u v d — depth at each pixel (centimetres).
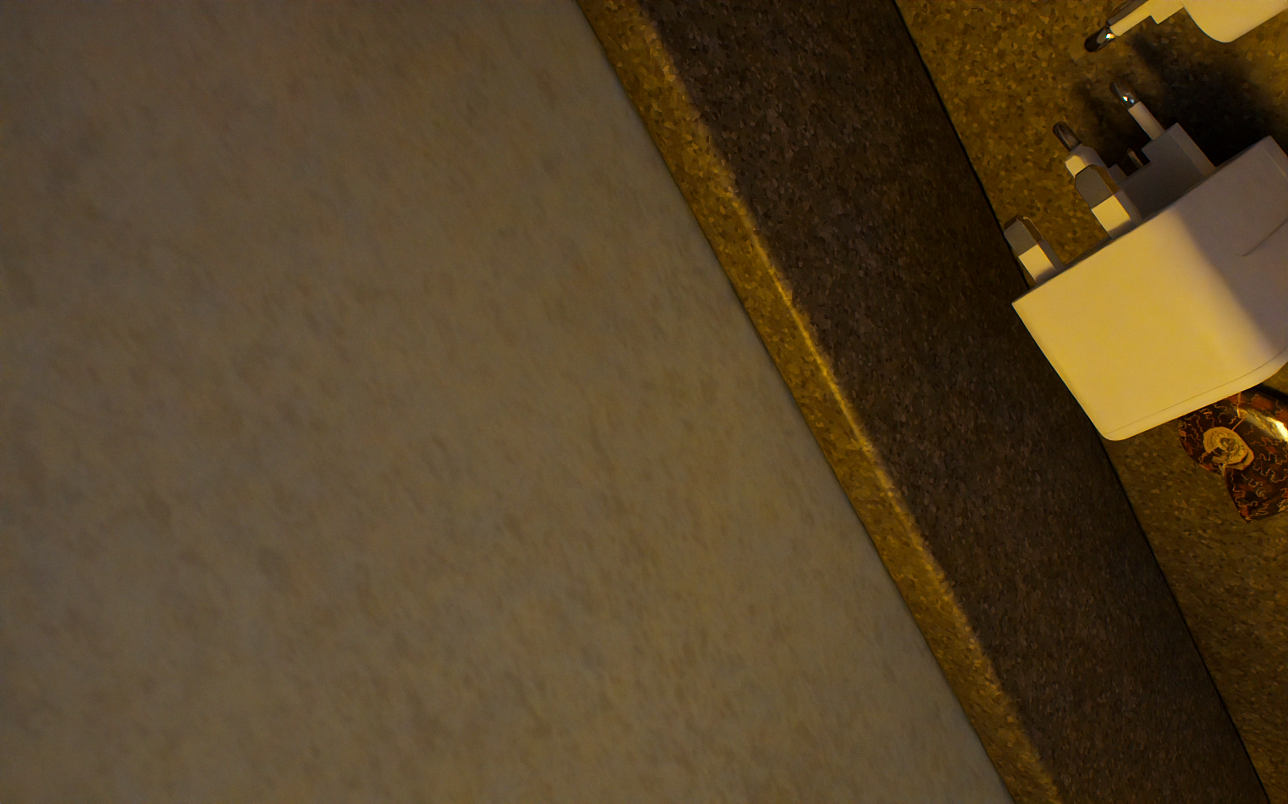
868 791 27.4
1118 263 22.5
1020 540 30.2
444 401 21.4
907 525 27.4
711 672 24.7
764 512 26.6
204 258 18.8
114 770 16.8
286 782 18.4
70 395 17.1
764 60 26.3
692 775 23.9
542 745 21.6
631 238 25.1
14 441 16.6
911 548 27.7
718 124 24.9
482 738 20.8
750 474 26.4
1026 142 30.1
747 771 25.0
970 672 28.9
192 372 18.4
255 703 18.3
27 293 17.0
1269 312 21.8
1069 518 32.0
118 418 17.5
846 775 27.0
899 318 28.2
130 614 17.2
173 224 18.6
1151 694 33.5
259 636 18.5
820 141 27.2
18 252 17.0
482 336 22.2
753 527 26.2
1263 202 23.6
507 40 23.7
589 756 22.3
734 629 25.4
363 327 20.5
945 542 28.0
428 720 20.2
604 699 22.8
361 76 21.3
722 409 26.2
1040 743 29.4
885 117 29.1
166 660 17.5
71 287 17.4
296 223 20.0
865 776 27.5
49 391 17.0
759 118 25.9
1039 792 29.9
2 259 16.8
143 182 18.3
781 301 25.9
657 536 24.3
